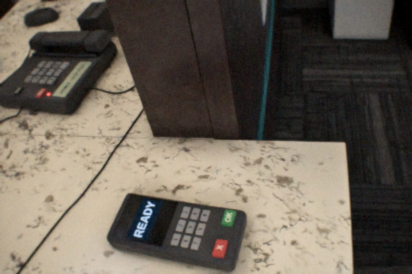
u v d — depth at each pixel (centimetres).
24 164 62.9
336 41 197.4
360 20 187.3
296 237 46.8
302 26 211.4
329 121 159.3
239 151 57.8
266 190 52.3
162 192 54.7
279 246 46.4
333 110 163.3
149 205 50.2
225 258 43.6
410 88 165.5
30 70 77.1
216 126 58.2
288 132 158.6
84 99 72.5
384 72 175.4
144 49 49.5
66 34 78.1
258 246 46.8
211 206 48.9
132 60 51.3
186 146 60.1
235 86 54.6
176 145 60.6
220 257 43.7
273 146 57.5
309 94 172.4
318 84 176.1
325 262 43.9
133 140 62.8
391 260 114.4
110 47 78.3
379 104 161.7
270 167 54.9
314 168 53.6
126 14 45.9
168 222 48.1
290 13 222.8
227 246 44.7
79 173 59.6
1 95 72.8
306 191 51.2
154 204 50.2
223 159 57.2
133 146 61.9
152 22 46.2
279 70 187.1
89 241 50.8
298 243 46.2
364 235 122.2
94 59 75.4
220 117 56.6
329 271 43.1
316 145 56.3
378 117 156.6
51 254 50.1
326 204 49.3
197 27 45.8
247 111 68.1
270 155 56.4
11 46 93.9
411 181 132.9
